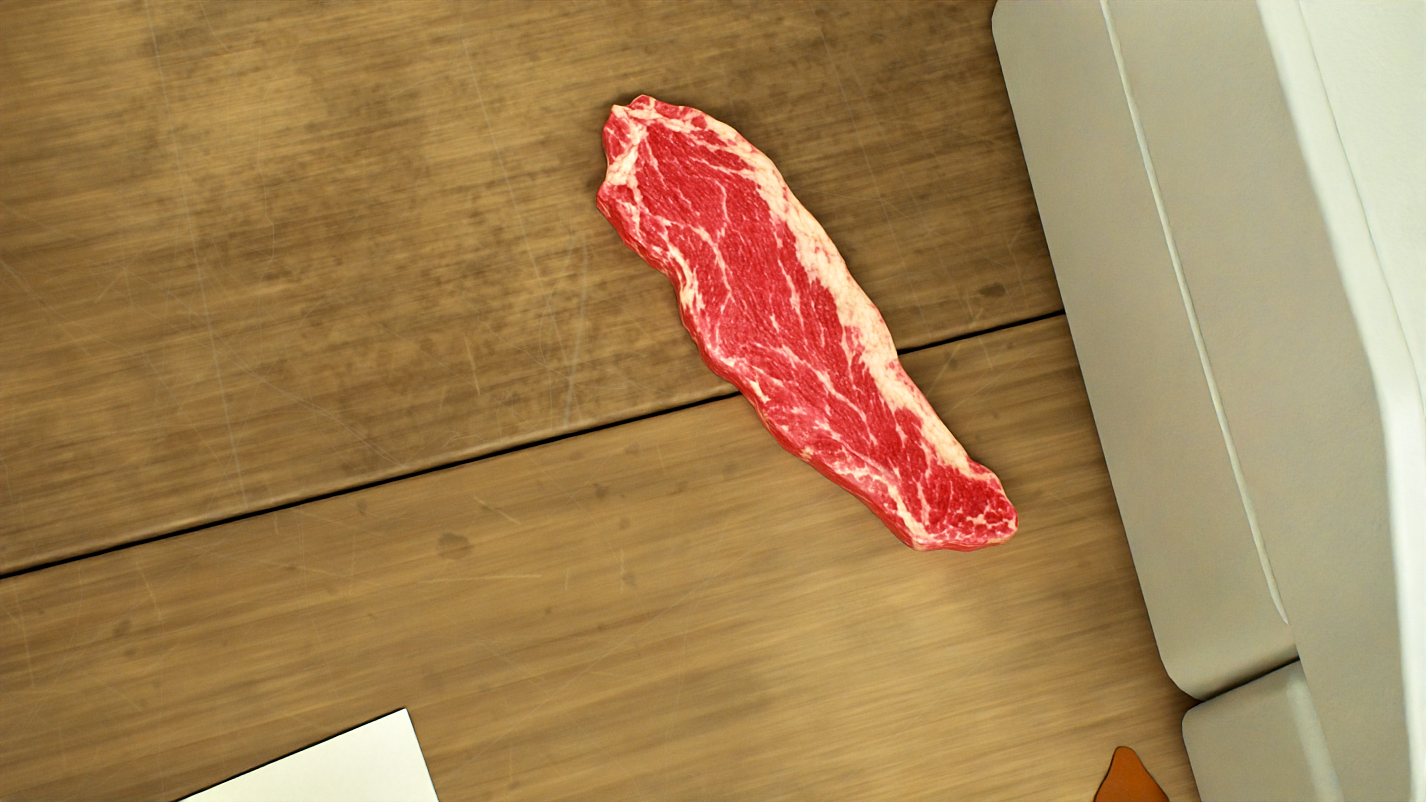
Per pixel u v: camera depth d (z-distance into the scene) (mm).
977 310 457
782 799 420
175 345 444
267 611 426
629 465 441
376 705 422
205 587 427
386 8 473
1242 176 333
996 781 424
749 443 444
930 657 432
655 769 421
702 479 441
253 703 420
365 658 424
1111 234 405
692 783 420
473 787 417
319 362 444
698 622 431
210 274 449
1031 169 453
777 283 445
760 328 442
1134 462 416
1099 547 441
